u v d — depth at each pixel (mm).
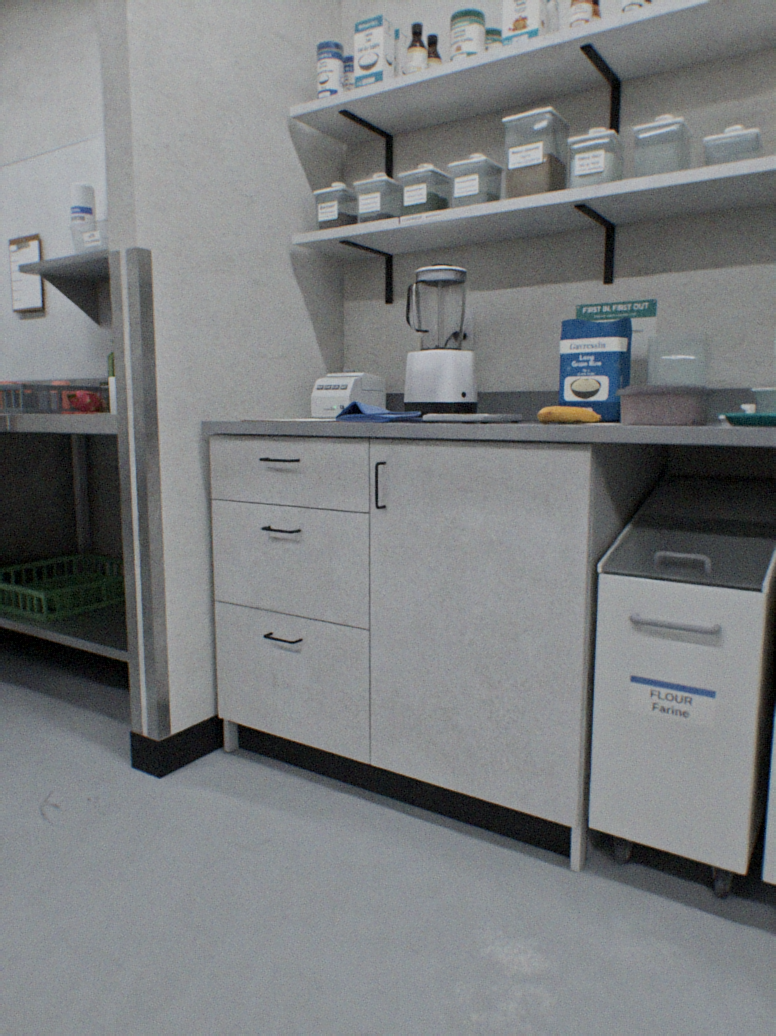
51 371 3287
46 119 3113
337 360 2400
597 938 1334
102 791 1848
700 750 1360
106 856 1578
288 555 1831
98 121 2940
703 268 1818
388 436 1603
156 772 1914
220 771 1951
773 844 1311
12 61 3192
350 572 1733
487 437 1477
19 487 3011
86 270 2788
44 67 3081
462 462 1541
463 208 1841
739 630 1301
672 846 1409
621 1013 1168
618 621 1416
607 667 1438
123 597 2712
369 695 1745
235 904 1425
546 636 1484
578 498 1416
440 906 1420
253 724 1966
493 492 1511
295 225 2185
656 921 1379
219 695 2025
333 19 2256
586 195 1676
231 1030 1135
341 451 1707
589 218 1852
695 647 1344
